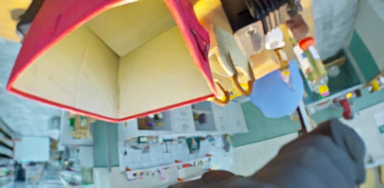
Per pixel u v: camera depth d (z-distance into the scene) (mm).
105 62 385
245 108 4136
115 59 434
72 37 285
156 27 411
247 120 4038
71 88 268
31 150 4132
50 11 149
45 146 4594
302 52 544
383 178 1621
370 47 1409
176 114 2253
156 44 425
